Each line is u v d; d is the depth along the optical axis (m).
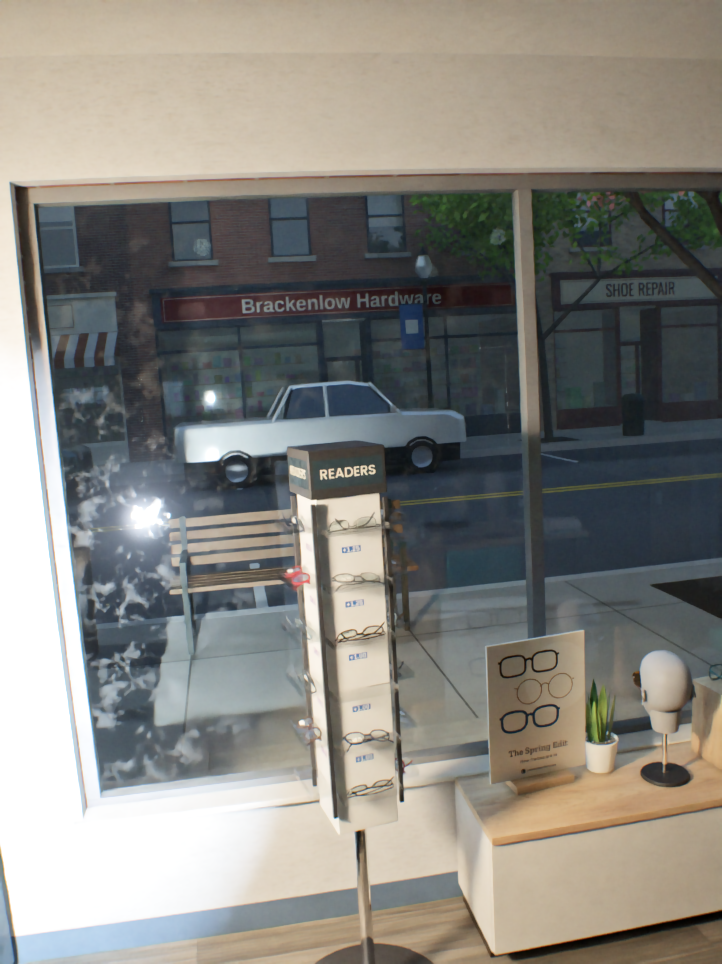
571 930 2.405
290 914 2.662
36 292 2.366
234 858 2.607
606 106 2.495
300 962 2.481
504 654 2.513
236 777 2.693
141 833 2.543
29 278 2.357
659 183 2.644
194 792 2.643
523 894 2.360
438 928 2.602
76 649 2.519
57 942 2.539
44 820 2.485
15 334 2.292
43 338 2.386
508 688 2.531
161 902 2.585
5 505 2.347
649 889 2.434
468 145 2.439
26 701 2.430
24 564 2.378
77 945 2.552
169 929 2.597
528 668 2.542
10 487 2.343
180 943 2.596
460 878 2.709
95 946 2.562
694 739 2.715
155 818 2.519
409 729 4.125
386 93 2.379
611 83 2.488
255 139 2.334
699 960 2.367
